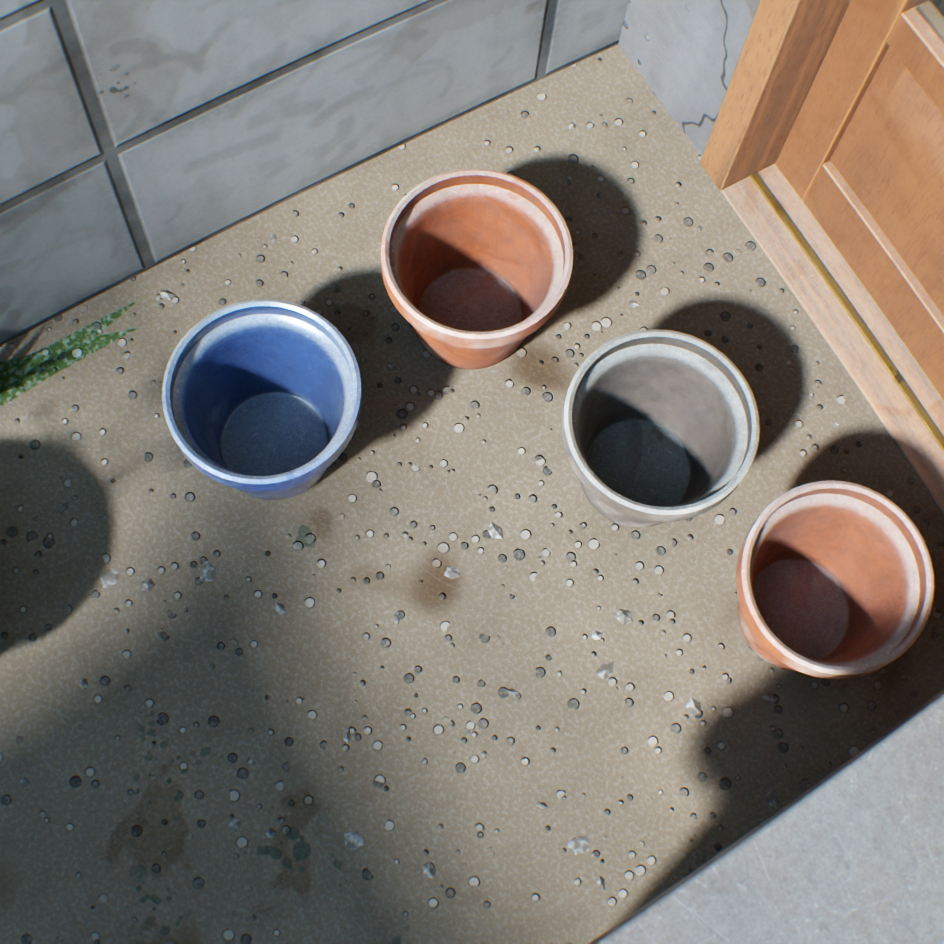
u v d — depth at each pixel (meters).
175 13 0.956
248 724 1.142
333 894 1.105
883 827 0.820
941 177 1.089
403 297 1.114
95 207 1.120
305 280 1.258
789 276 1.275
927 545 1.208
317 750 1.138
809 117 1.207
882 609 1.119
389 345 1.243
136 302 1.246
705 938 0.798
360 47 1.120
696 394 1.156
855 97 1.126
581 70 1.334
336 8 1.053
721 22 1.149
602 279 1.270
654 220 1.289
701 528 1.205
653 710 1.158
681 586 1.189
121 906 1.094
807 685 1.168
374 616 1.172
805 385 1.247
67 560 1.175
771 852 0.814
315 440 1.206
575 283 1.267
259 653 1.159
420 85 1.223
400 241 1.152
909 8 1.011
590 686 1.162
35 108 0.964
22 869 1.099
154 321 1.241
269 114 1.137
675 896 0.805
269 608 1.171
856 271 1.270
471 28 1.182
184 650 1.157
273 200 1.268
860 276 1.268
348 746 1.140
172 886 1.101
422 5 1.111
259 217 1.275
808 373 1.251
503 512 1.202
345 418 1.101
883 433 1.237
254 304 1.108
